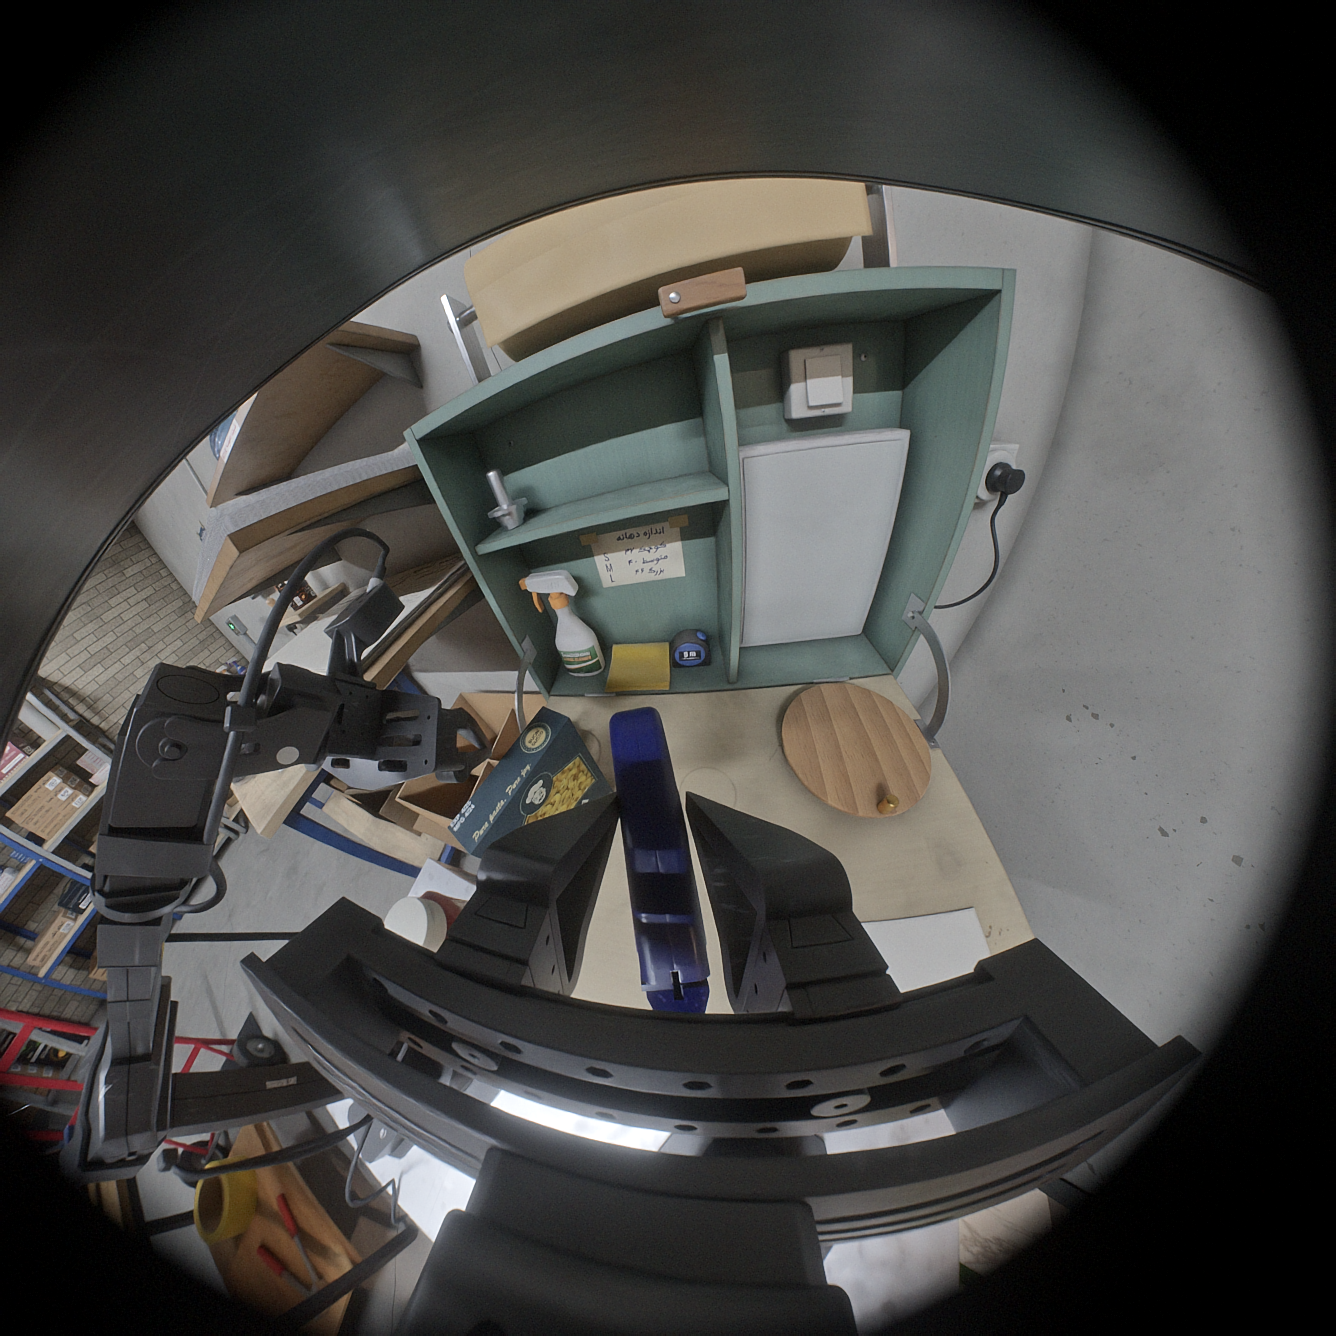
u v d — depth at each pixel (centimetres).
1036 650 22.4
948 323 12.4
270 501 56.5
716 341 18.3
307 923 78.8
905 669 46.1
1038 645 22.0
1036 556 21.4
